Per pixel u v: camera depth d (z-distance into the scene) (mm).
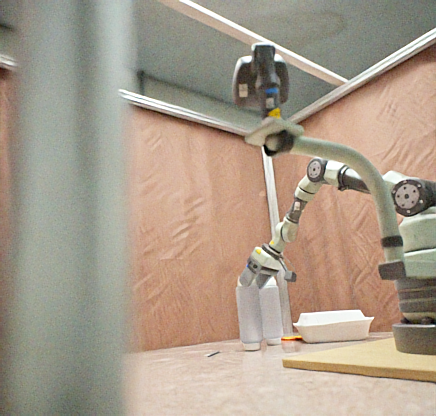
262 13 1867
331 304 1444
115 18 121
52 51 105
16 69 117
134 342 1197
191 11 1044
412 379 494
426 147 1209
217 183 1594
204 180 1548
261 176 1768
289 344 1093
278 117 497
